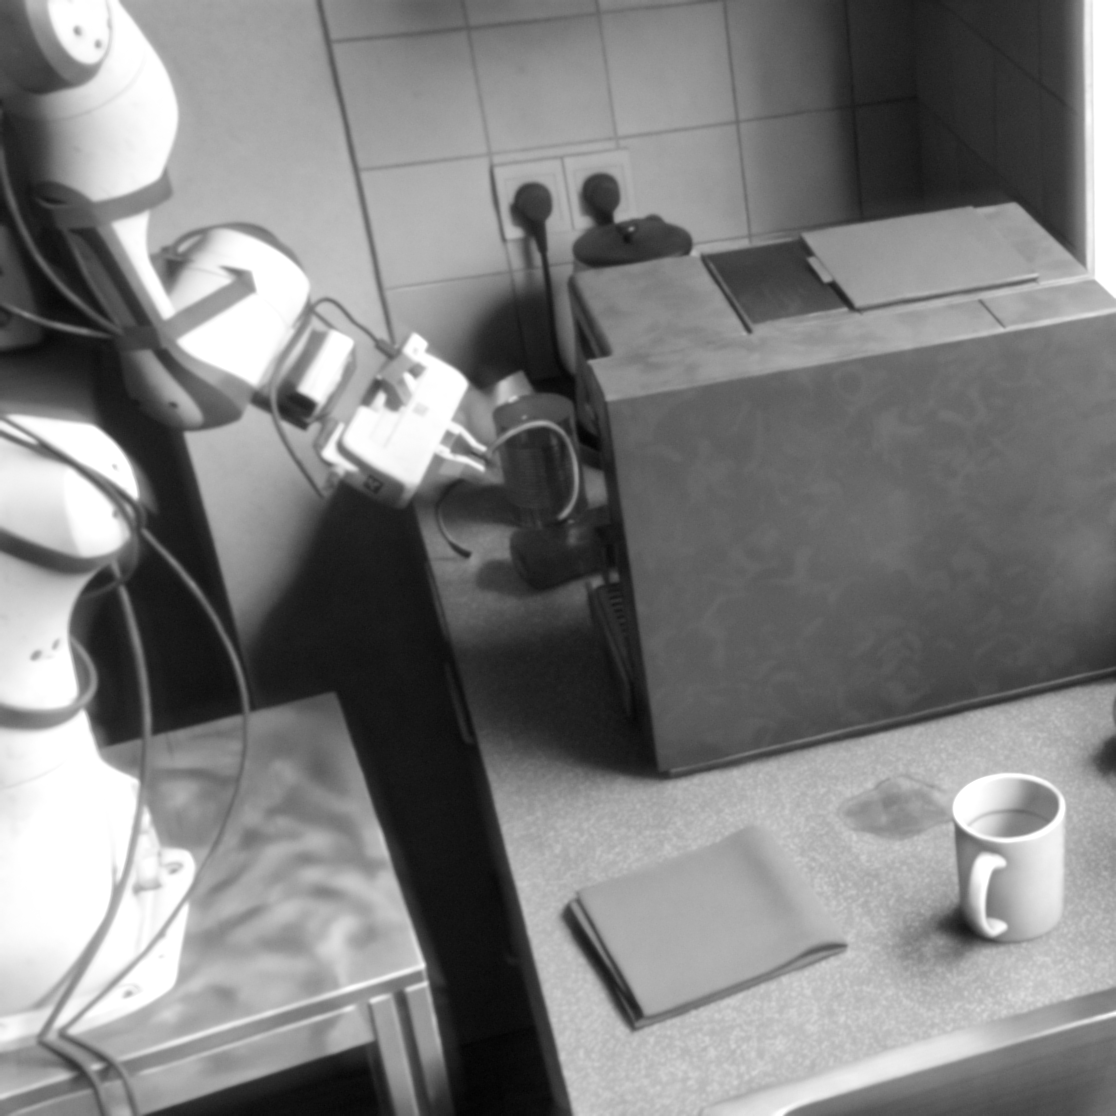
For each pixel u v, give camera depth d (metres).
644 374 1.554
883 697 1.730
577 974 1.508
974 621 1.726
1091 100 1.870
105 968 1.487
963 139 2.218
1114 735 1.740
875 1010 1.466
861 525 1.644
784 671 1.684
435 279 2.257
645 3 2.198
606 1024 1.463
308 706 1.801
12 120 1.598
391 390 1.909
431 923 2.651
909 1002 1.472
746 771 1.710
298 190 2.174
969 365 1.610
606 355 1.594
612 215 2.262
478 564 2.008
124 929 1.492
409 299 2.257
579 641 1.886
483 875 2.645
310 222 2.193
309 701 1.807
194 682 2.845
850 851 1.617
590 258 2.083
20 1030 1.462
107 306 1.668
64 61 1.428
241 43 2.092
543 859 1.620
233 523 2.316
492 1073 2.714
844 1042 1.440
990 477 1.665
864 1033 1.447
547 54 2.188
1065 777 1.691
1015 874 1.485
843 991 1.483
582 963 1.517
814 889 1.580
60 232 1.623
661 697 1.655
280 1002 1.488
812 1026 1.454
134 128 1.606
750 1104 1.391
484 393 2.163
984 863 1.464
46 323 1.609
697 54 2.241
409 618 2.442
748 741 1.704
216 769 1.727
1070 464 1.686
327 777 1.713
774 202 2.348
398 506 1.876
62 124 1.579
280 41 2.102
